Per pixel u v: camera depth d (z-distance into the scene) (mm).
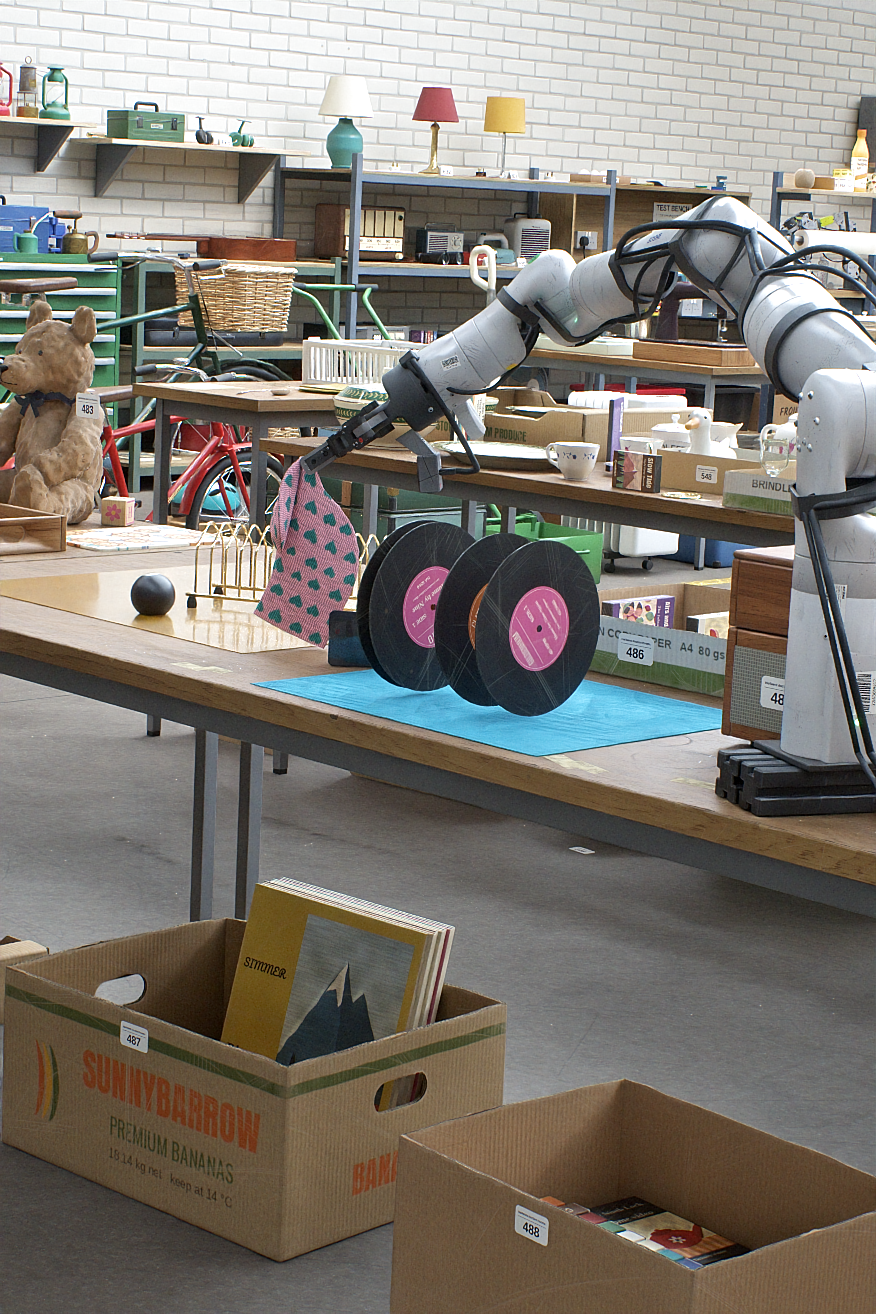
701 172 13676
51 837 4976
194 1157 3110
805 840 2147
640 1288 2570
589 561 8712
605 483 4928
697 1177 2989
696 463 4853
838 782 2228
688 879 4889
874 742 2229
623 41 13119
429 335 11873
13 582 3323
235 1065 3045
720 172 13781
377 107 12067
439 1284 2811
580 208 13060
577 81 12942
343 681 2743
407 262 11857
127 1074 3179
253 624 3083
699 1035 3954
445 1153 2896
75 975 3415
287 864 4858
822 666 2217
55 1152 3293
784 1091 3717
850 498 2176
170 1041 3116
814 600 2214
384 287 12270
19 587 3283
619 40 13101
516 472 5056
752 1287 2572
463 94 12423
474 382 2856
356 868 4853
